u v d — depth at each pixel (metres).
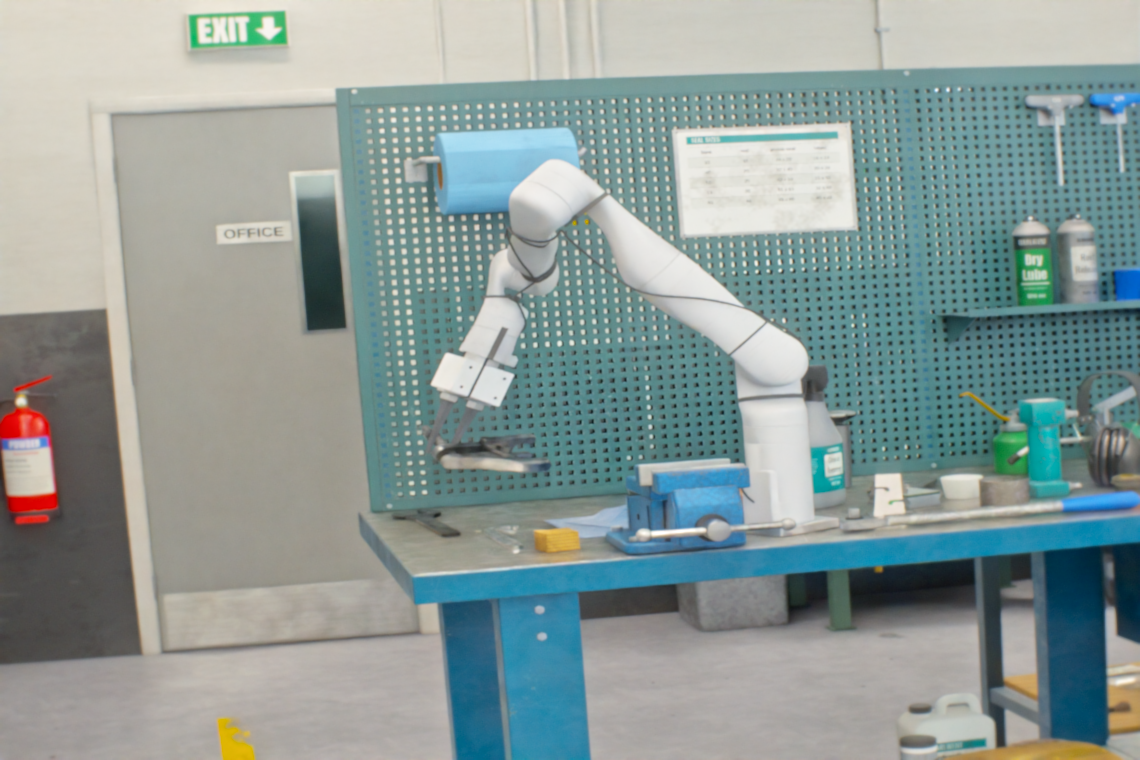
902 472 3.640
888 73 3.586
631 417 3.534
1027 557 6.786
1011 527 2.912
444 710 5.290
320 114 6.251
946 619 6.175
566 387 3.509
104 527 6.199
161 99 6.140
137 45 6.129
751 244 3.557
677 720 5.044
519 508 3.415
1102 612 3.664
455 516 3.351
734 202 3.542
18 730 5.247
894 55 6.590
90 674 5.969
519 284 3.182
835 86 3.568
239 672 5.912
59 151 6.105
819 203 3.571
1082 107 3.684
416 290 3.450
